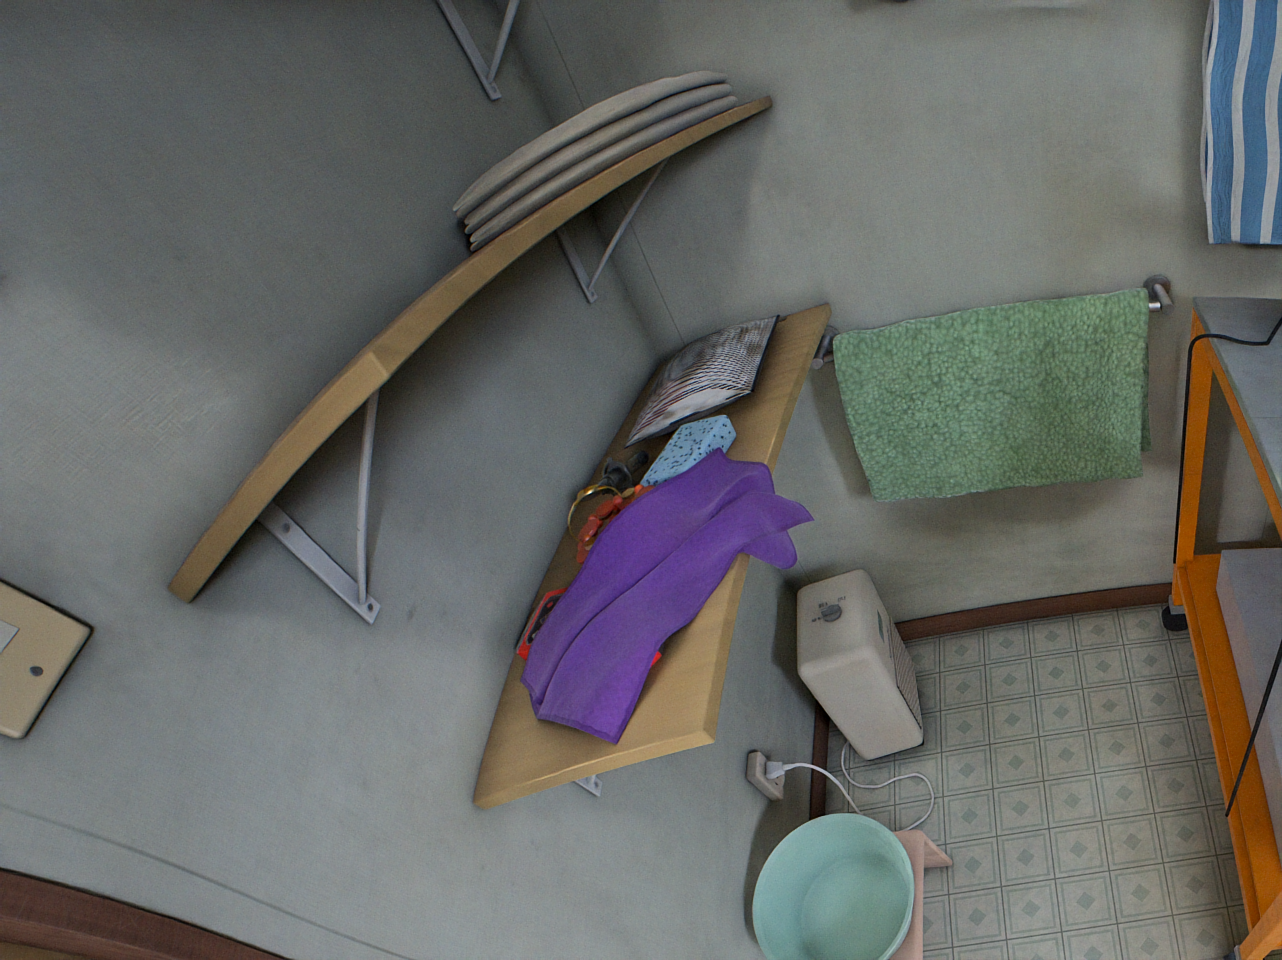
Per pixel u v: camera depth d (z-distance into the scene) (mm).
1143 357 730
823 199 470
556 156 154
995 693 1306
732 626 440
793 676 1128
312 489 145
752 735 951
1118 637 1352
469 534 341
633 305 497
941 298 665
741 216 448
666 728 395
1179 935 1150
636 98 147
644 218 382
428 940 318
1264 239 573
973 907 1162
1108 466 913
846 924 930
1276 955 1139
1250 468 1055
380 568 240
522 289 289
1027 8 270
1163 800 1231
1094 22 300
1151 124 455
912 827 1206
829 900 941
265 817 155
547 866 479
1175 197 565
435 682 329
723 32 189
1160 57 356
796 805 1101
